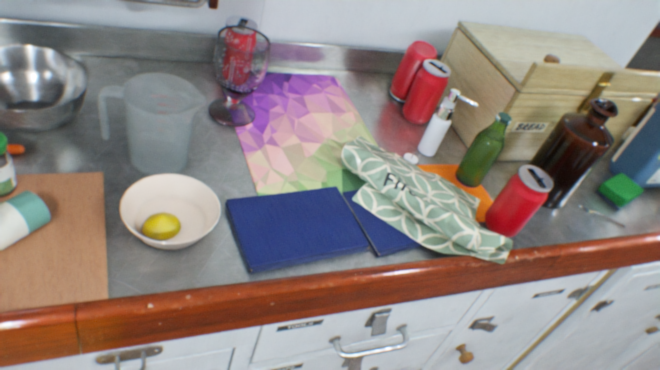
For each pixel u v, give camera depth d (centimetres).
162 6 93.1
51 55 80.4
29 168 71.5
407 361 102.6
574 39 118.2
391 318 85.0
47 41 89.7
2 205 60.1
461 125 107.8
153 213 71.2
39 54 80.1
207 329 64.3
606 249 88.7
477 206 92.6
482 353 114.8
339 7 105.2
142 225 68.3
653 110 104.6
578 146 89.0
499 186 99.4
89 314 54.7
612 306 114.5
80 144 77.5
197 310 60.4
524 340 118.1
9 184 65.7
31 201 61.6
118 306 56.1
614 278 104.1
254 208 75.7
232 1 96.8
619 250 91.0
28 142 75.0
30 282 59.2
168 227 68.0
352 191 84.4
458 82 108.1
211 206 72.6
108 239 66.6
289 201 78.7
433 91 101.5
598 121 88.3
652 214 107.2
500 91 96.7
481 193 95.9
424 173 93.9
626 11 133.6
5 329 51.6
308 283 65.3
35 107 80.2
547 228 93.9
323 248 74.1
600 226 98.9
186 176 73.8
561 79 93.3
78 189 70.9
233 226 73.4
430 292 77.9
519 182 81.3
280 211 76.7
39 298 58.1
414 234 81.2
